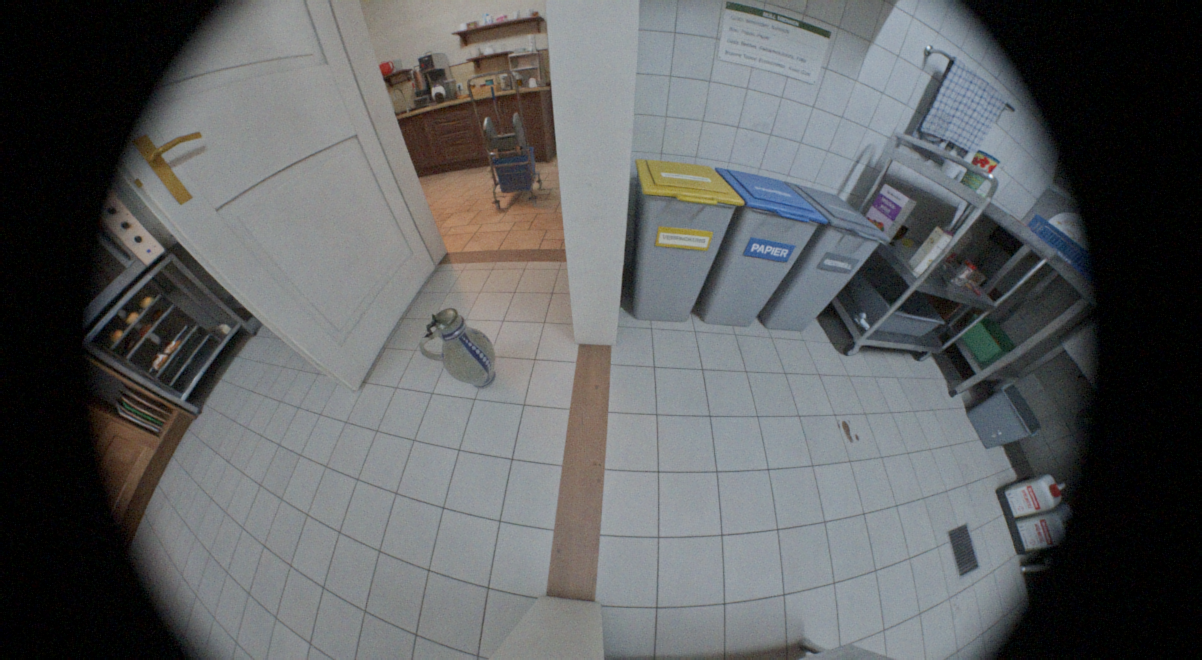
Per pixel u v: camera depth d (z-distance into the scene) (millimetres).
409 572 567
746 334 1113
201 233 303
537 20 1756
